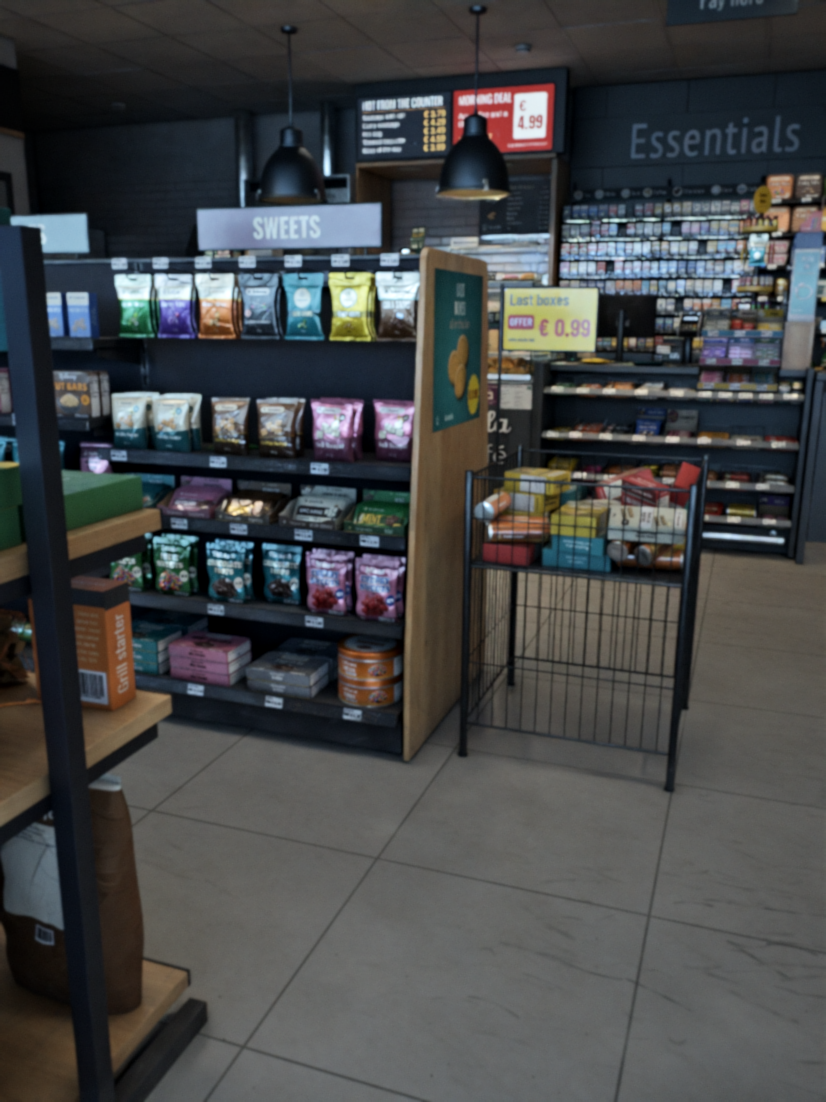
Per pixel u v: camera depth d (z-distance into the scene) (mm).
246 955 1776
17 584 1134
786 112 6672
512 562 2443
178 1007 1640
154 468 3029
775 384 4709
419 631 2519
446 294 2474
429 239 7901
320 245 2691
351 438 2535
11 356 1083
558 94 6613
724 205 6624
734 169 6885
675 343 5310
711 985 1706
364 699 2567
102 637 1384
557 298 2500
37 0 5272
